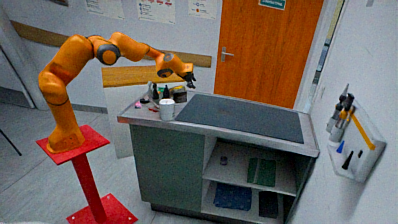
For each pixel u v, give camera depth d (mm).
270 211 1955
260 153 1974
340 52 1237
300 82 2482
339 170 805
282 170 1859
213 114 1484
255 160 1847
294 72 2367
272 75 2415
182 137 1435
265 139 1363
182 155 1533
